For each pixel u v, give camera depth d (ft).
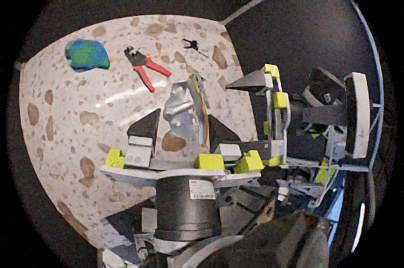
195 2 1.116
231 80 1.929
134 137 0.331
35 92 0.359
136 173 0.282
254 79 0.516
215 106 1.740
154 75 1.254
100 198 0.875
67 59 0.602
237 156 0.387
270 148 0.477
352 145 0.175
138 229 0.834
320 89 0.386
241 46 1.844
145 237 0.811
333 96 0.340
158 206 0.239
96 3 0.441
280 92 0.534
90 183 0.832
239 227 6.680
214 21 1.738
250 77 0.522
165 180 0.275
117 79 1.025
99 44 0.780
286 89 1.535
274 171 1.130
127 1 0.683
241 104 2.067
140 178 0.285
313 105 0.463
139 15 1.029
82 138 0.823
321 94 0.390
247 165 0.365
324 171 0.501
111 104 1.008
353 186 4.131
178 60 1.407
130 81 1.108
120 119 1.070
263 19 1.260
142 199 1.166
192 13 1.378
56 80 0.568
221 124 0.492
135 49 1.002
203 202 0.243
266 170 1.243
